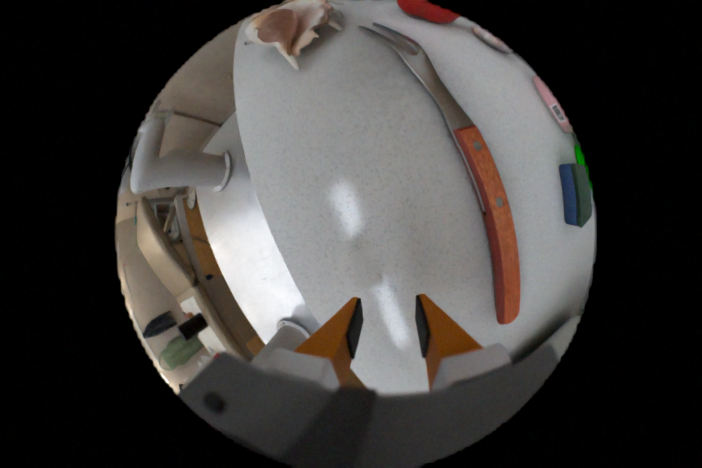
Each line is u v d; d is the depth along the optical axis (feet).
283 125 0.370
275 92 0.354
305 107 0.351
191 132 2.574
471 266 0.348
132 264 1.797
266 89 0.356
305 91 0.341
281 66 0.331
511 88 0.208
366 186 0.364
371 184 0.361
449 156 0.315
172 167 0.594
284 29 0.183
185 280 1.786
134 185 0.270
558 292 0.274
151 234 1.268
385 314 0.413
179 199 2.057
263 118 0.376
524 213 0.292
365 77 0.308
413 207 0.353
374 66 0.295
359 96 0.323
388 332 0.423
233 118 1.078
